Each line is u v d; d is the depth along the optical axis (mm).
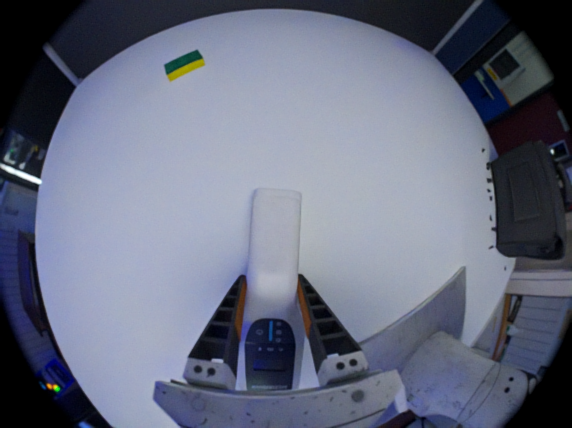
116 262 157
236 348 83
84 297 129
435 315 196
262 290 127
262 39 257
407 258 214
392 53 333
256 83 227
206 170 195
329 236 203
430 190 241
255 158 206
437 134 277
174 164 191
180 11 203
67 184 148
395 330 184
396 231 217
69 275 126
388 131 246
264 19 284
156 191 182
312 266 195
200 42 238
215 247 184
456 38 296
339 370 58
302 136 219
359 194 217
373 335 187
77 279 131
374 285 201
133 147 184
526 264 267
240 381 113
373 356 174
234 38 250
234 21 270
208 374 52
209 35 247
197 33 246
